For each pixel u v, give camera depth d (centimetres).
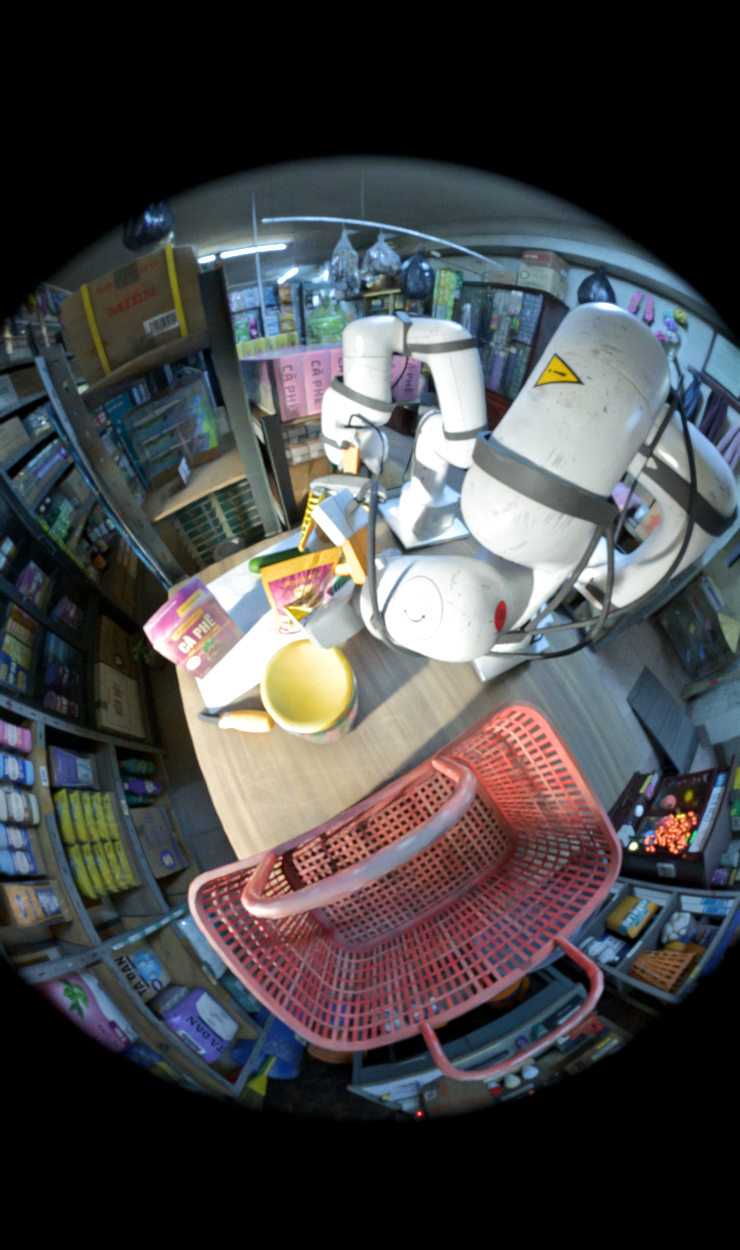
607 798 34.3
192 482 50.6
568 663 48.2
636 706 132.0
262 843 34.2
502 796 34.5
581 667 47.7
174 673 149.8
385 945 24.5
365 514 20.6
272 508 61.0
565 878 59.8
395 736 42.8
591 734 41.0
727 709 69.1
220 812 36.0
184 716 137.6
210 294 13.6
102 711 91.5
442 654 17.4
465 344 19.5
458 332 18.4
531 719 43.3
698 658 129.1
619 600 21.8
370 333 22.4
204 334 20.7
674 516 10.0
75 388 12.6
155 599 177.3
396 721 44.0
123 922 40.7
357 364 27.3
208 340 30.4
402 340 24.2
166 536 212.8
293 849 33.8
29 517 50.9
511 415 10.0
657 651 155.6
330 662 32.6
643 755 117.4
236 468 51.6
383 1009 11.3
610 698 44.1
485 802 36.9
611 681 145.5
